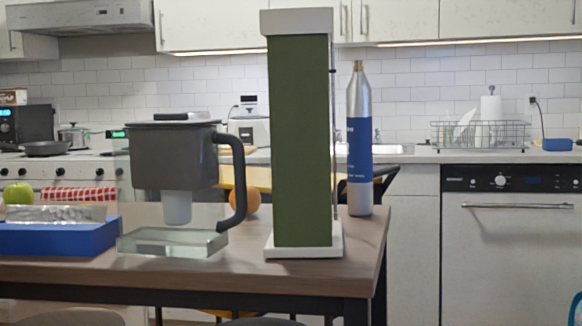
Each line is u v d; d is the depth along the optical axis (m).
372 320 1.494
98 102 3.511
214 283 0.990
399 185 2.598
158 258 1.079
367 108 1.330
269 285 0.970
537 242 2.520
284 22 0.983
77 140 3.260
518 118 3.030
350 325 0.961
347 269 0.981
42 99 3.586
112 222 1.177
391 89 3.143
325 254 1.035
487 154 2.536
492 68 3.022
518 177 2.492
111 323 1.506
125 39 3.418
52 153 3.001
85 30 3.210
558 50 2.945
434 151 2.704
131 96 3.461
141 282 1.019
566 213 2.478
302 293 0.960
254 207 1.395
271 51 0.998
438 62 3.073
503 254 2.557
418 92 3.116
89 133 3.245
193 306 1.025
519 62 2.990
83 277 1.042
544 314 2.557
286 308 0.989
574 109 2.968
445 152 2.653
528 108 3.008
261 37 2.916
